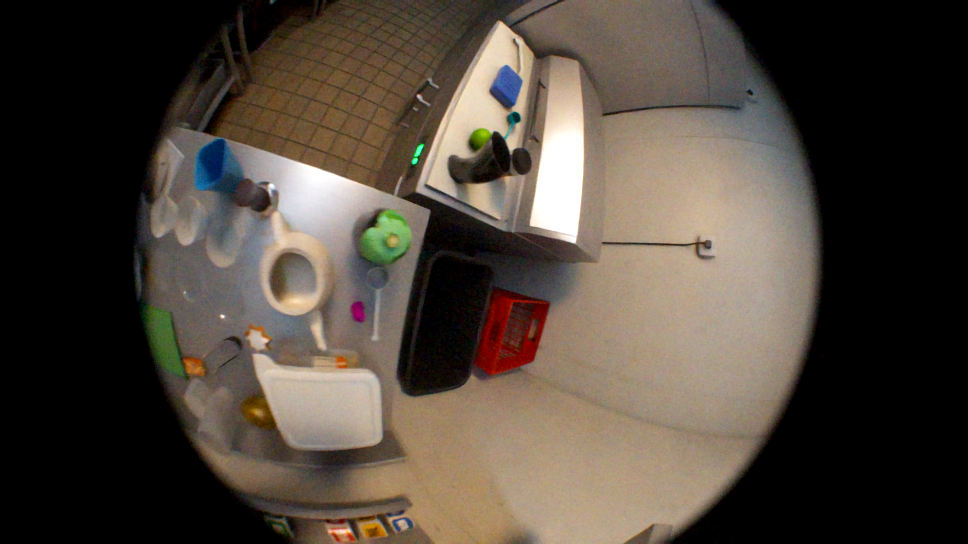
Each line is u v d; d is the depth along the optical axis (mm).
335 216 282
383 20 756
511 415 572
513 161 407
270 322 203
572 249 572
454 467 299
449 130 402
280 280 216
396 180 555
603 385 662
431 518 130
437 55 1170
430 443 370
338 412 200
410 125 716
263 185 178
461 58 547
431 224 736
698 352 389
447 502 183
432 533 91
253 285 184
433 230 881
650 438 327
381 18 736
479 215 503
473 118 441
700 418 243
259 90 396
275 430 150
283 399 141
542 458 351
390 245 210
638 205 739
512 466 321
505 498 208
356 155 979
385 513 98
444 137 397
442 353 840
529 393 747
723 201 389
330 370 207
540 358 943
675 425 323
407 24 899
